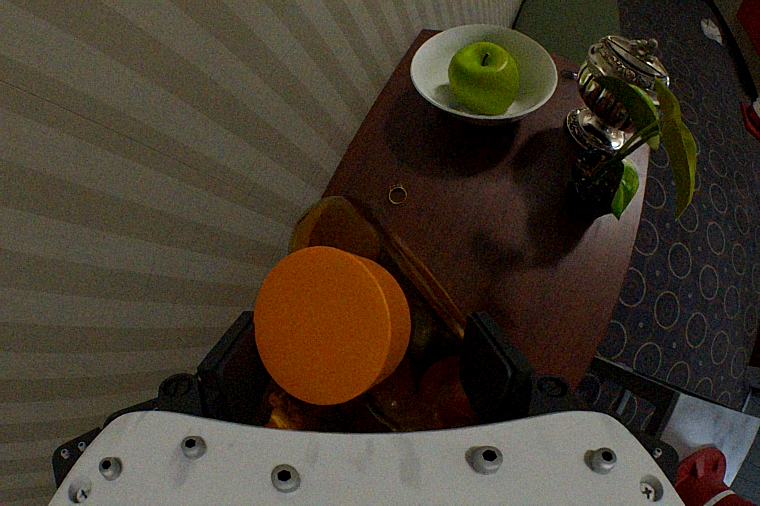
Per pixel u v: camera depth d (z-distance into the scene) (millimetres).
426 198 279
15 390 72
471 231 258
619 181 142
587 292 210
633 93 89
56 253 102
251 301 305
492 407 74
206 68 142
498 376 73
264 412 316
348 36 230
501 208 250
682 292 653
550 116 238
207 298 245
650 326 706
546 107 241
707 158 595
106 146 111
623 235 200
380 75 308
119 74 93
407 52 314
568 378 205
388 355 75
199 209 200
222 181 207
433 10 314
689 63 575
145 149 137
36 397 91
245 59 163
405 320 89
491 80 201
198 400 55
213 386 65
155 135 138
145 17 83
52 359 108
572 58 535
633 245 195
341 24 213
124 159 126
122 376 175
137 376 191
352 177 313
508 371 68
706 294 590
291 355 85
